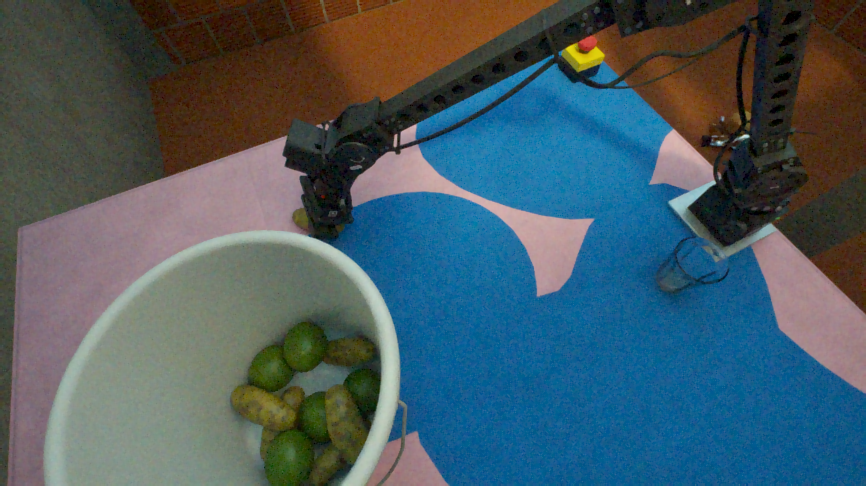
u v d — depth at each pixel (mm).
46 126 1071
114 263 683
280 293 490
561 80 889
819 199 1111
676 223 708
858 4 1978
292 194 748
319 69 2030
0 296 732
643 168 768
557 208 726
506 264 673
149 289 372
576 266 670
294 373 560
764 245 685
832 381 578
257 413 495
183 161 1749
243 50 2109
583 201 733
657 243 689
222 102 1923
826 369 586
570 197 738
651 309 633
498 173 766
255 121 1860
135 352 381
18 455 544
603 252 682
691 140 1773
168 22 1860
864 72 1971
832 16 2083
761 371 585
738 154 568
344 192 623
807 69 1987
